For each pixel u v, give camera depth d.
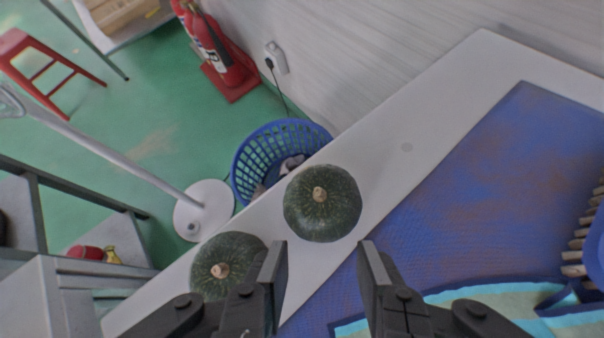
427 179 0.240
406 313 0.071
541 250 0.198
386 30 0.496
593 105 0.245
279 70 1.049
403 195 0.241
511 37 0.329
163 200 1.327
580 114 0.239
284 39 0.918
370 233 0.228
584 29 0.270
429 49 0.443
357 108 0.797
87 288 0.290
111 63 1.740
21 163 0.810
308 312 0.209
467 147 0.246
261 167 1.301
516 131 0.244
